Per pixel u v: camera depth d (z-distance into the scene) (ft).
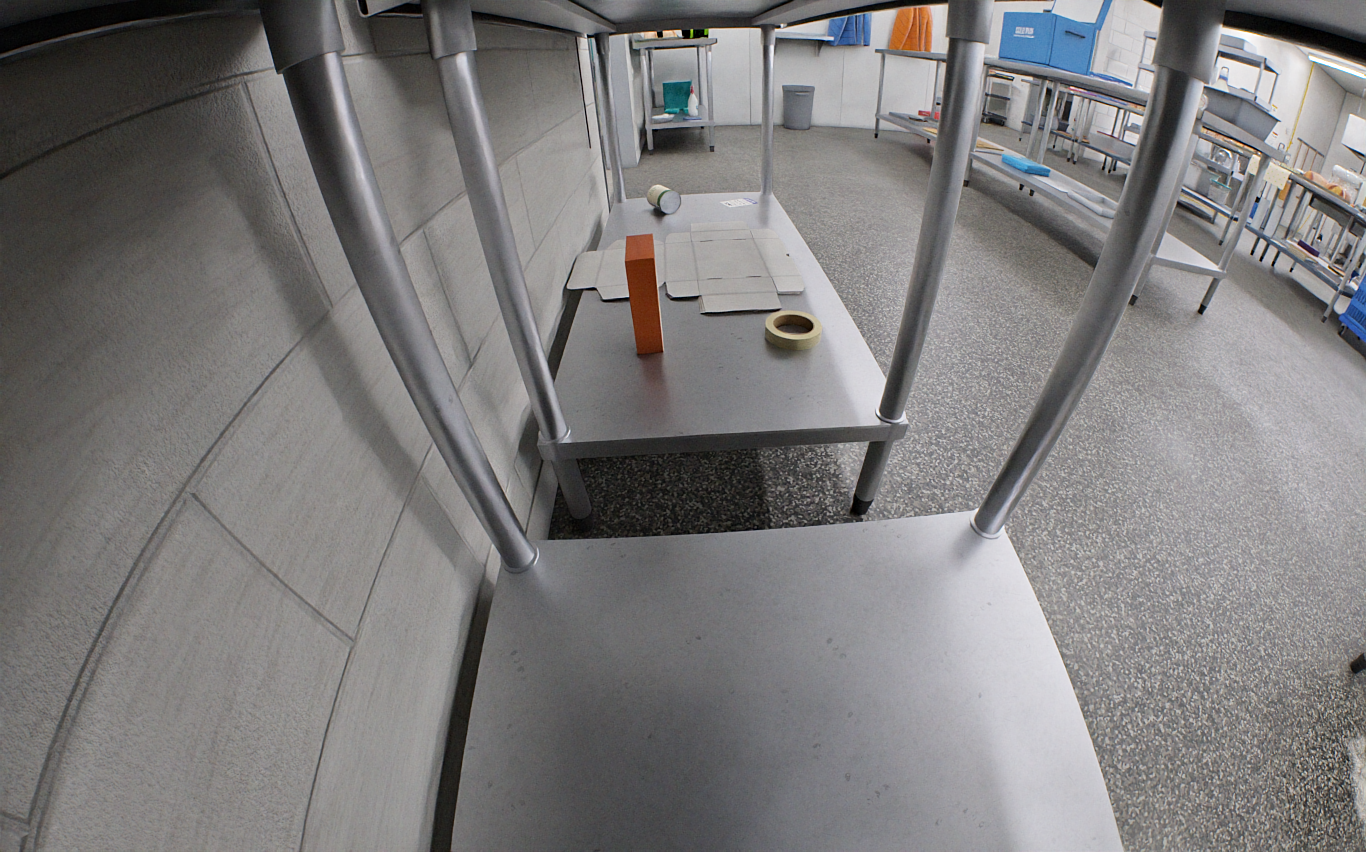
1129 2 10.256
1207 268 4.460
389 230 0.950
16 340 0.283
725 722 1.424
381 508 1.327
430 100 1.501
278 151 0.812
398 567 1.387
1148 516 2.706
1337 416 3.266
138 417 0.532
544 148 3.103
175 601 0.579
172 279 0.585
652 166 10.082
